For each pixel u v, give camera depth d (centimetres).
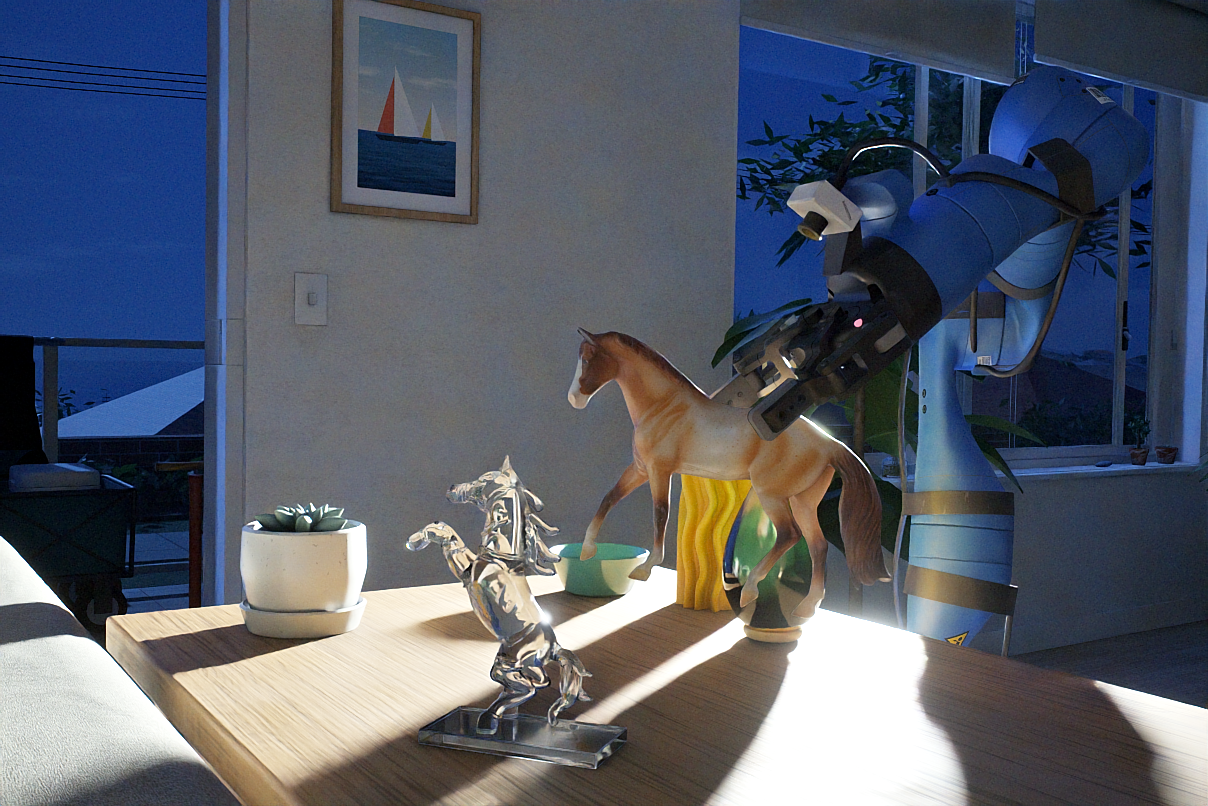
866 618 362.4
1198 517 461.8
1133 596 439.7
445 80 275.6
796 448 71.6
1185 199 465.5
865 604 362.0
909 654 82.8
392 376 273.8
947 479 105.7
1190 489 458.0
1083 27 407.9
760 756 60.4
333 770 57.2
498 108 286.4
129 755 47.0
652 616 93.9
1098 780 57.7
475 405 285.9
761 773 57.8
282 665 76.7
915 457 389.3
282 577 83.4
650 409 75.1
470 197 280.2
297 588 83.6
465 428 284.6
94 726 50.6
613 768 58.2
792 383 71.3
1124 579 436.1
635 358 75.7
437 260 279.0
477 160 279.9
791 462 71.8
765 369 81.9
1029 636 404.2
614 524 309.6
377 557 273.3
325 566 84.1
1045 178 76.8
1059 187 76.8
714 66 322.3
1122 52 420.7
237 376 256.1
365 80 264.8
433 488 280.5
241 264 255.7
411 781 55.8
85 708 53.2
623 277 308.3
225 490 255.6
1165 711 69.8
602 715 67.0
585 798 54.0
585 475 304.1
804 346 75.3
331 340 265.4
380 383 272.2
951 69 370.6
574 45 297.6
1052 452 429.1
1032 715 68.5
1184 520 456.5
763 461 72.3
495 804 53.1
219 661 77.5
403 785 55.3
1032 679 76.6
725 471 73.5
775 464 72.1
